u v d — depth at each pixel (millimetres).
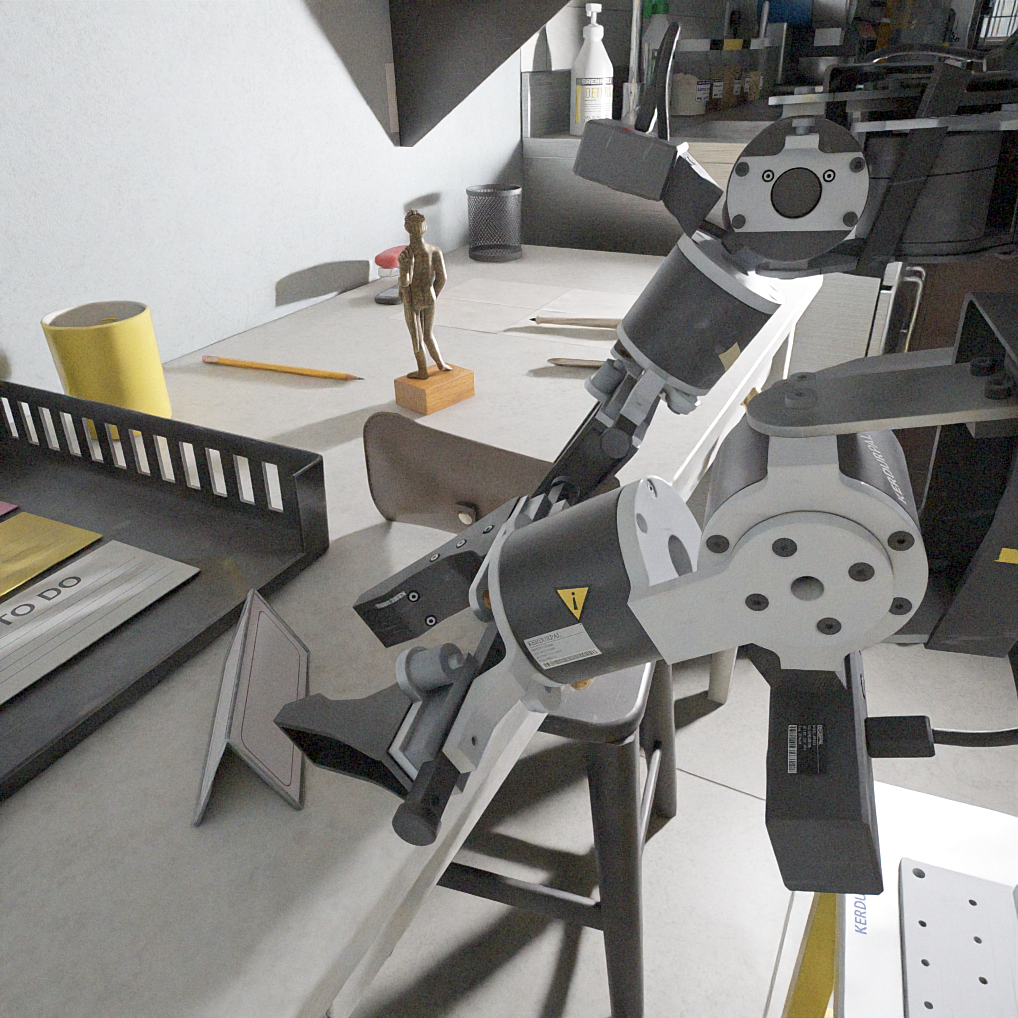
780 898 1112
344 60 969
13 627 430
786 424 204
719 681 1424
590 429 399
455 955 1052
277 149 905
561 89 1458
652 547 236
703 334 360
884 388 209
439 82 1034
